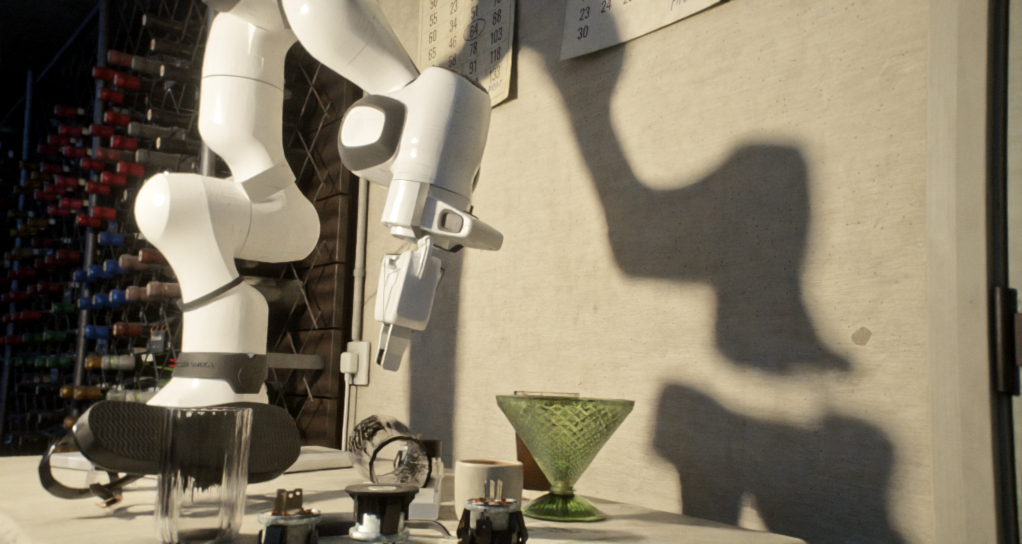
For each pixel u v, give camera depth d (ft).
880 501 2.847
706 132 3.539
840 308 3.008
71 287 8.185
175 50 5.942
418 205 2.911
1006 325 2.580
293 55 6.616
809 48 3.203
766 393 3.211
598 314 3.945
